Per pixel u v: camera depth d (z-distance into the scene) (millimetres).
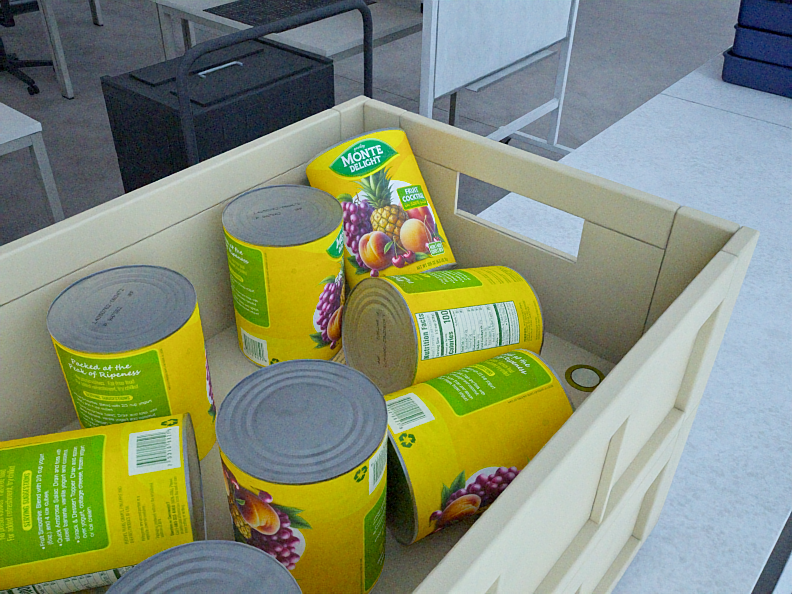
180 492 344
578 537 395
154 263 468
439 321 423
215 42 1812
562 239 924
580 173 476
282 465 313
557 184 485
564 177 479
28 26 5346
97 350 373
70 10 5673
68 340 378
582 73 4814
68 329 385
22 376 426
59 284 421
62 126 4010
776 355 755
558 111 3594
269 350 497
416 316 415
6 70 4402
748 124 1217
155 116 2037
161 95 2063
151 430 362
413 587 381
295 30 3002
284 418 334
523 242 525
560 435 295
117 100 2125
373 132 500
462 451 372
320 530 325
